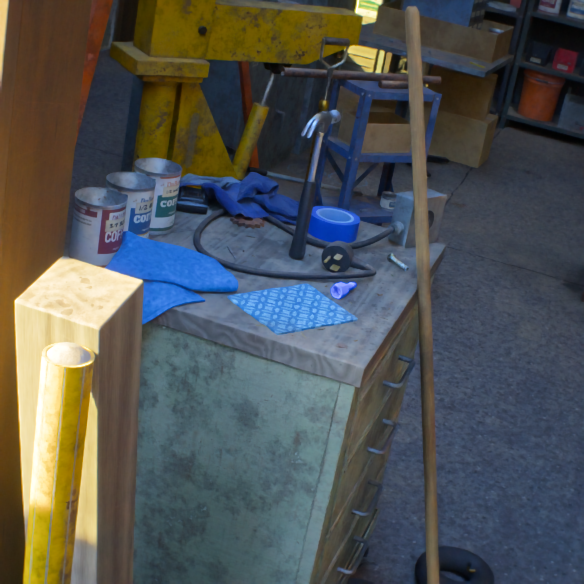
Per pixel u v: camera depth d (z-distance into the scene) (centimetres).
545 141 803.7
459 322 472.4
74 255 213.9
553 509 348.6
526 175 707.8
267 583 221.4
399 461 360.2
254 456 212.0
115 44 421.4
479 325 473.2
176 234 239.6
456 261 539.9
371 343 206.6
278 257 237.6
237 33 426.2
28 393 165.7
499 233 590.8
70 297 159.1
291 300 217.2
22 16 153.6
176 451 217.6
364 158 428.3
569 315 501.6
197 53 420.1
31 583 165.9
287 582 219.7
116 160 591.2
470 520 335.3
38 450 156.8
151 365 212.7
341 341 205.2
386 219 447.2
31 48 158.6
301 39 441.2
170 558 227.4
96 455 167.2
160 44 411.0
